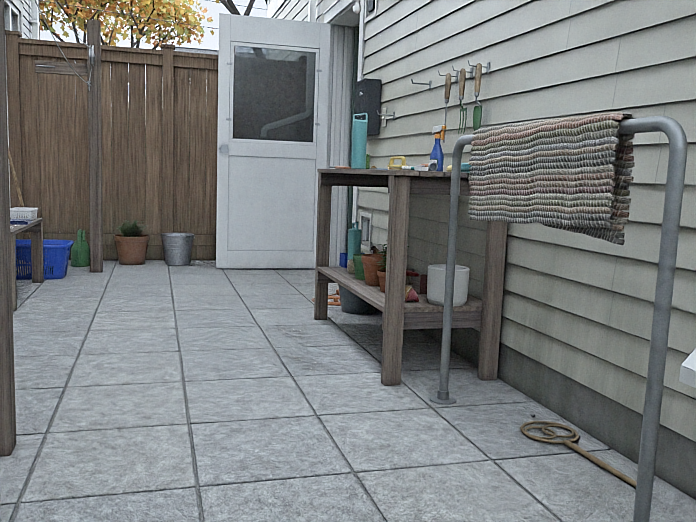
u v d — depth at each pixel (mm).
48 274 4845
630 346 2063
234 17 5382
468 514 1690
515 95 2725
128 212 5943
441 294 2768
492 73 2911
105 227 5906
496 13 2861
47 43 5553
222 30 5372
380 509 1701
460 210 3210
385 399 2533
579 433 2264
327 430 2215
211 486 1787
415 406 2468
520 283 2676
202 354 3050
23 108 5602
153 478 1820
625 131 1542
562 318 2408
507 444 2147
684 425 1845
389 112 4174
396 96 4045
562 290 2404
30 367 2760
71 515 1613
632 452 2055
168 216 6006
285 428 2210
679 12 1863
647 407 1465
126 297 4297
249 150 5554
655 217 1951
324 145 5705
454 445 2122
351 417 2332
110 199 5885
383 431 2216
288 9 7336
